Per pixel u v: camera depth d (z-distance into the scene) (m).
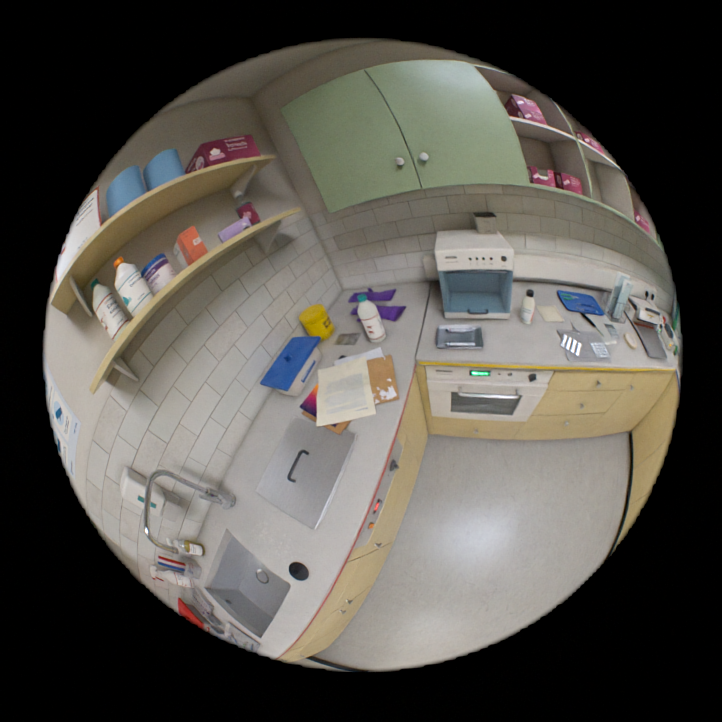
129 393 0.329
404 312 1.000
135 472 0.271
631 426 0.385
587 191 0.183
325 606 0.261
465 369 0.730
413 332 0.876
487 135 0.260
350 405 0.708
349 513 0.448
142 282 0.282
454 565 0.655
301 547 0.387
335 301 1.343
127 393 0.322
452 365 0.721
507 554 0.551
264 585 0.371
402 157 0.445
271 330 0.917
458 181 0.449
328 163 0.522
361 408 0.688
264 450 0.685
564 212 0.451
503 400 0.926
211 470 0.589
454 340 0.760
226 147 0.319
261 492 0.546
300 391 0.839
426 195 0.763
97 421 0.181
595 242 0.420
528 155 0.342
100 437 0.174
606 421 0.529
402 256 1.087
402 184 0.530
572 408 0.617
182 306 0.517
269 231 0.718
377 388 0.716
